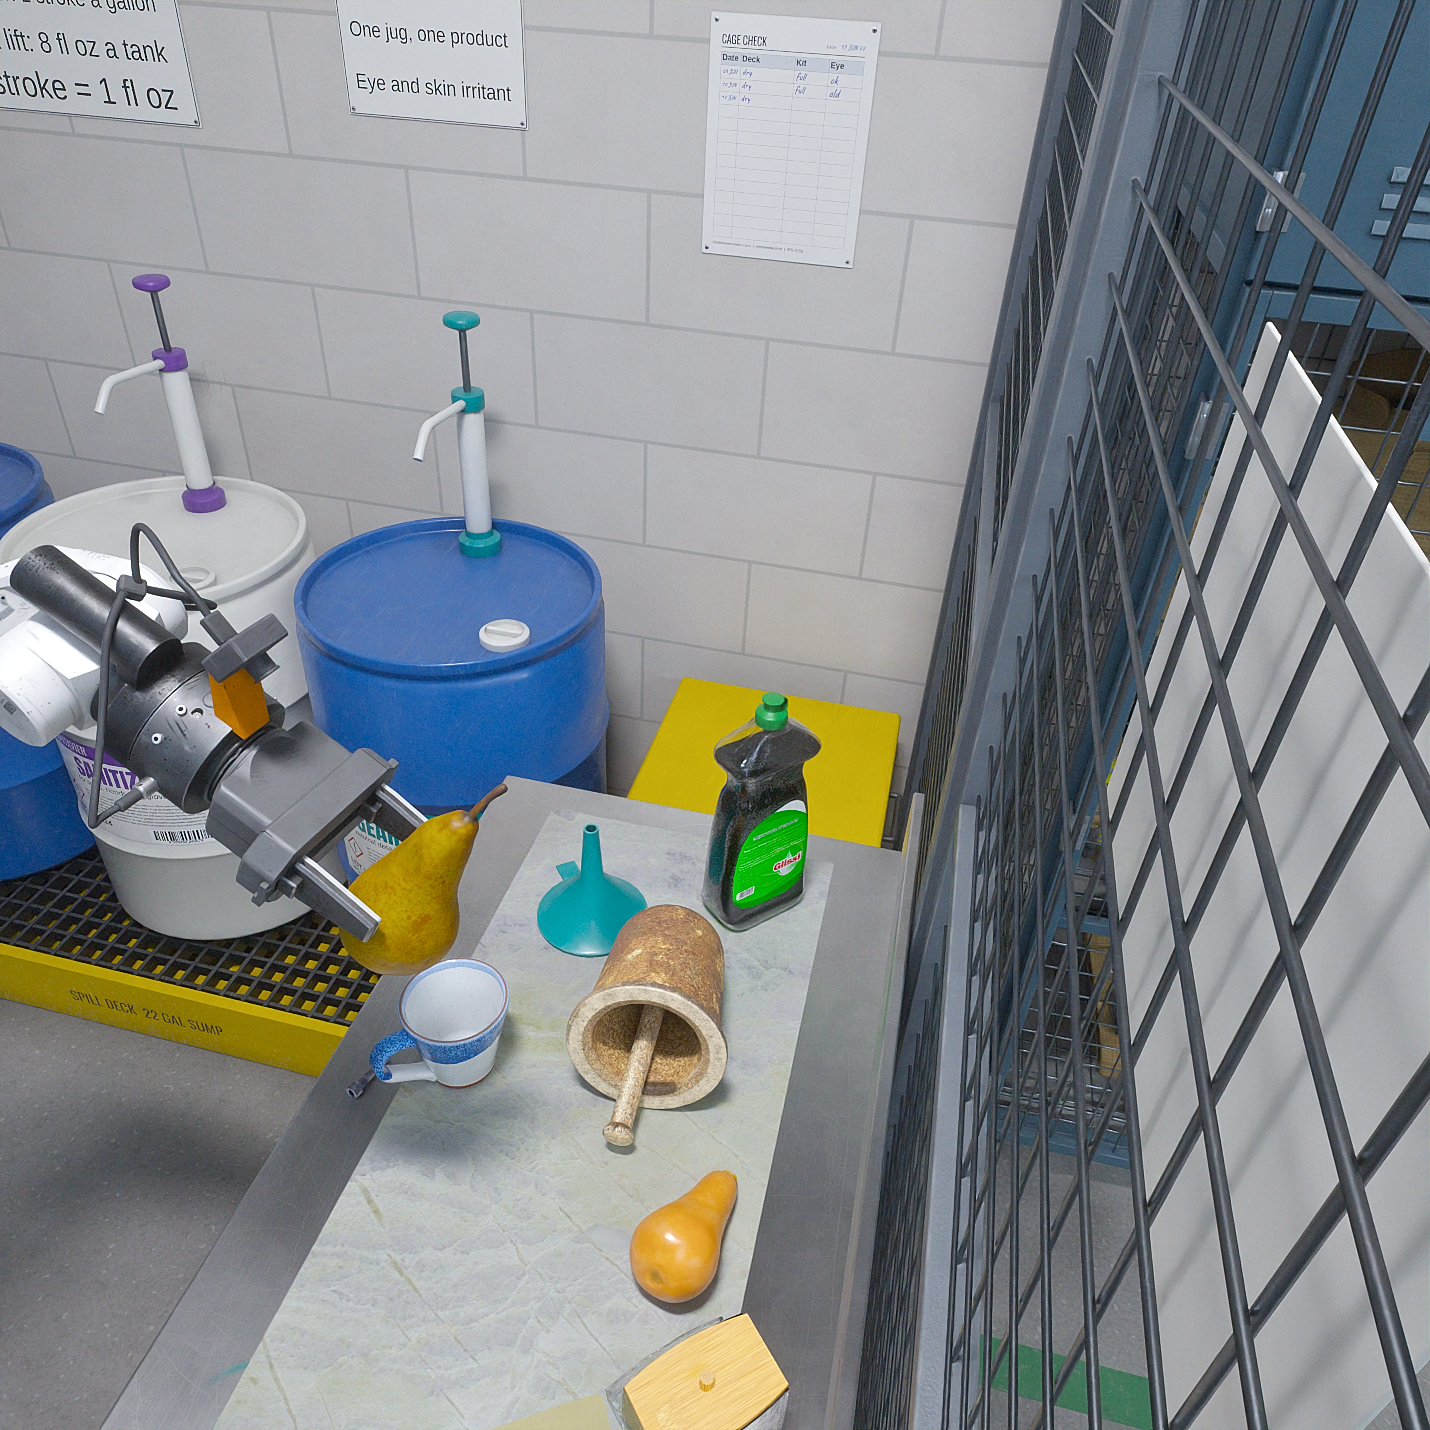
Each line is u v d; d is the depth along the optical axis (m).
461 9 1.588
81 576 0.639
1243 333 0.334
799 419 1.820
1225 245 1.105
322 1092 0.962
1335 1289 0.204
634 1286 0.836
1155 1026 0.347
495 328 1.856
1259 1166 0.248
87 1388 1.568
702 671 2.159
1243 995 0.276
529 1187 0.897
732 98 1.570
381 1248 0.851
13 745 2.009
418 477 2.061
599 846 1.085
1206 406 1.094
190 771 0.645
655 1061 0.978
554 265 1.771
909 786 2.130
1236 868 0.298
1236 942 0.288
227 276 1.919
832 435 1.822
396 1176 0.900
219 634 0.611
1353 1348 0.194
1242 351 1.066
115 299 1.999
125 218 1.903
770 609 2.041
